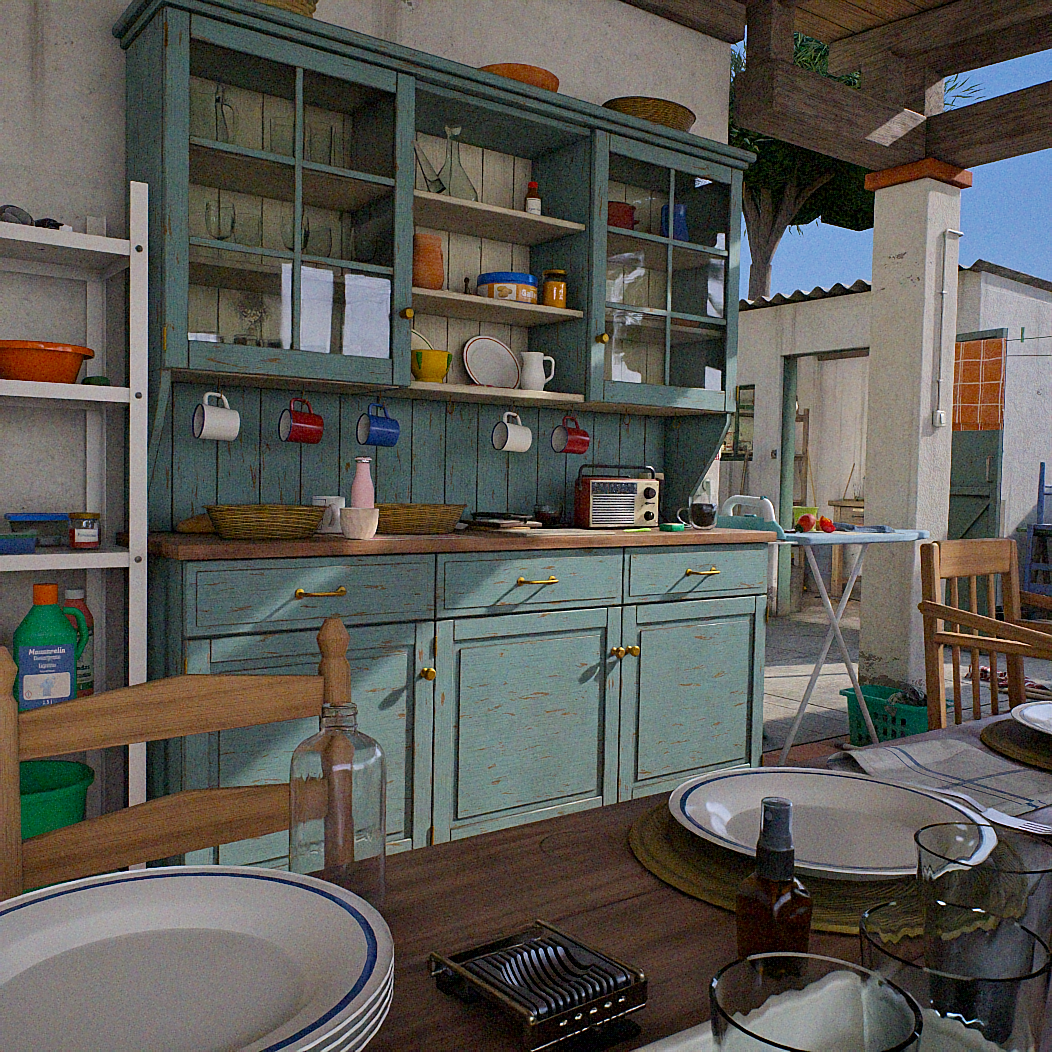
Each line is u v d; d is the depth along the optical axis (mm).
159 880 598
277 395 2662
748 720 3146
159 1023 475
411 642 2414
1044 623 2108
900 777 968
